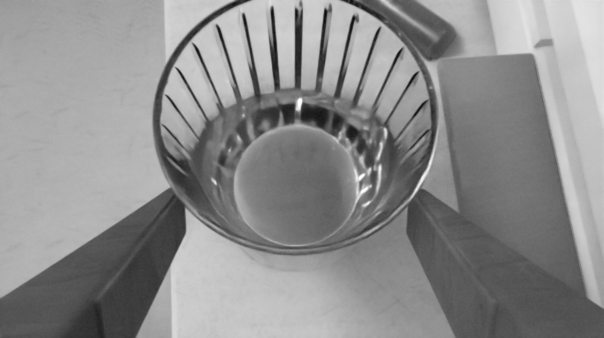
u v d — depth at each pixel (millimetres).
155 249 122
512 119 199
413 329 215
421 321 216
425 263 132
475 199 190
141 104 1198
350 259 223
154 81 1215
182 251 224
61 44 1244
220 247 225
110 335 93
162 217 129
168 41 256
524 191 191
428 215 131
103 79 1217
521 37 218
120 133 1177
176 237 143
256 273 222
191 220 228
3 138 1174
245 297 219
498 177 192
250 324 216
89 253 105
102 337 90
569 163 194
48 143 1170
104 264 100
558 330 78
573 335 76
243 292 219
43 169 1152
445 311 115
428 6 260
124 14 1268
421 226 137
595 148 170
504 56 207
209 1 261
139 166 1154
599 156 168
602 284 181
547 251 184
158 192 1136
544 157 194
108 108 1195
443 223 123
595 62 171
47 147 1167
